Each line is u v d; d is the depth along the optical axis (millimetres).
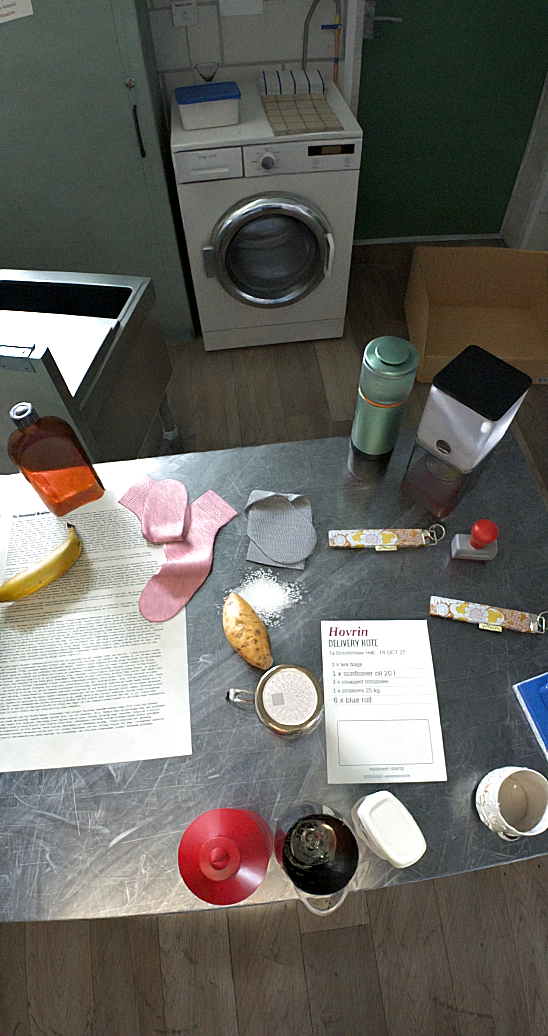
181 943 1210
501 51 1827
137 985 1160
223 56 1671
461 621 719
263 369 2157
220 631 721
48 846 592
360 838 592
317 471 849
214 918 1238
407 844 465
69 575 768
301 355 2191
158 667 698
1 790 623
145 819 607
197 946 1206
